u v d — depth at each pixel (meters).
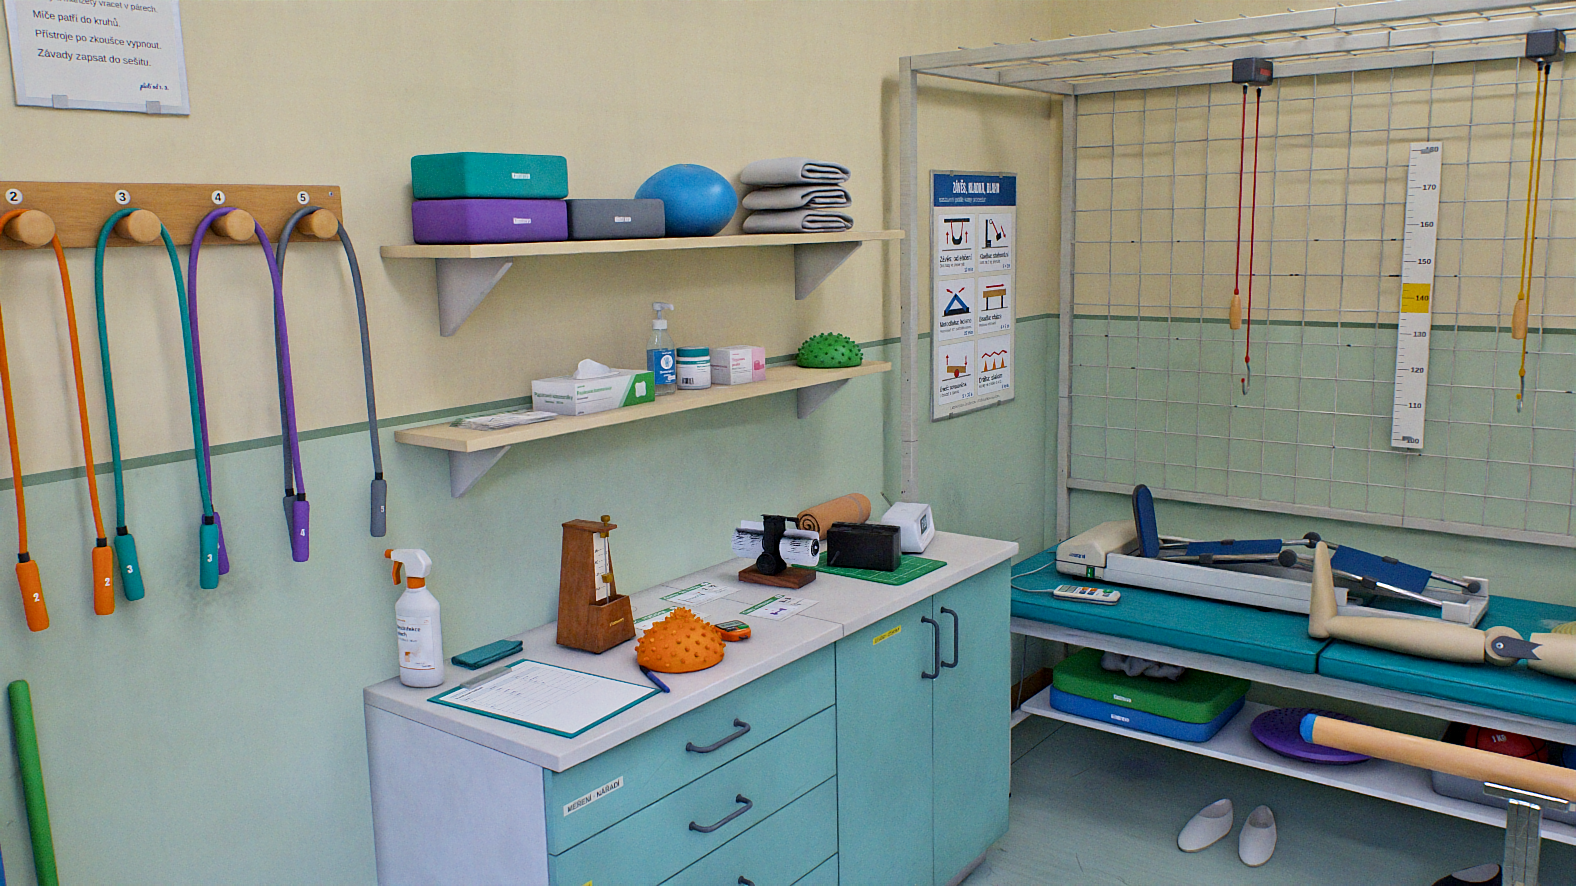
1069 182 4.054
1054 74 3.507
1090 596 3.362
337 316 2.092
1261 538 3.885
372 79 2.107
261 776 2.055
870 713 2.628
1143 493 3.567
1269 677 3.071
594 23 2.490
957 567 2.864
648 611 2.587
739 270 2.911
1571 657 2.710
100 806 1.854
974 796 3.039
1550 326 3.341
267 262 1.986
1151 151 3.916
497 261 2.135
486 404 2.356
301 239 2.010
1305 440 3.763
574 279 2.505
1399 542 3.646
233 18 1.910
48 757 1.790
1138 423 4.072
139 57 1.799
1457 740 3.272
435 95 2.209
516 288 2.390
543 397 2.365
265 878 2.077
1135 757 3.860
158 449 1.875
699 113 2.757
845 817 2.585
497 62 2.309
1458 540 3.551
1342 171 3.593
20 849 1.772
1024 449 4.162
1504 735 3.026
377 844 2.236
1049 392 4.246
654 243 2.335
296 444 1.978
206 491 1.868
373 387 2.098
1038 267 4.129
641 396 2.464
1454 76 3.391
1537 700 2.686
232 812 2.020
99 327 1.771
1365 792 3.101
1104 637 3.290
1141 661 3.522
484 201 2.075
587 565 2.339
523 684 2.180
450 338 2.278
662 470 2.760
